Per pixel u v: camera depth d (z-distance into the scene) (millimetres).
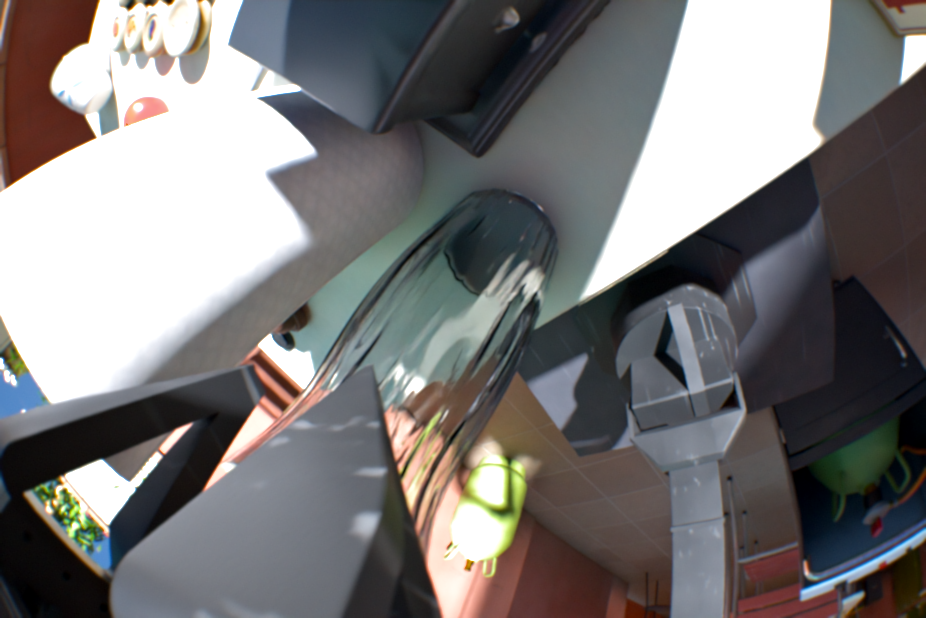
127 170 69
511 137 196
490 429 1583
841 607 403
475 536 1347
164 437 95
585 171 193
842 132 468
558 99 173
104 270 61
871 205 513
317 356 391
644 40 136
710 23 113
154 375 80
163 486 58
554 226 220
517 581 1651
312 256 146
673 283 299
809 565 316
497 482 1532
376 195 180
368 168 168
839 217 595
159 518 52
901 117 302
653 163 175
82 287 55
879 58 58
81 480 1712
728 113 140
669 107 153
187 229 86
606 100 165
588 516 1806
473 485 1556
